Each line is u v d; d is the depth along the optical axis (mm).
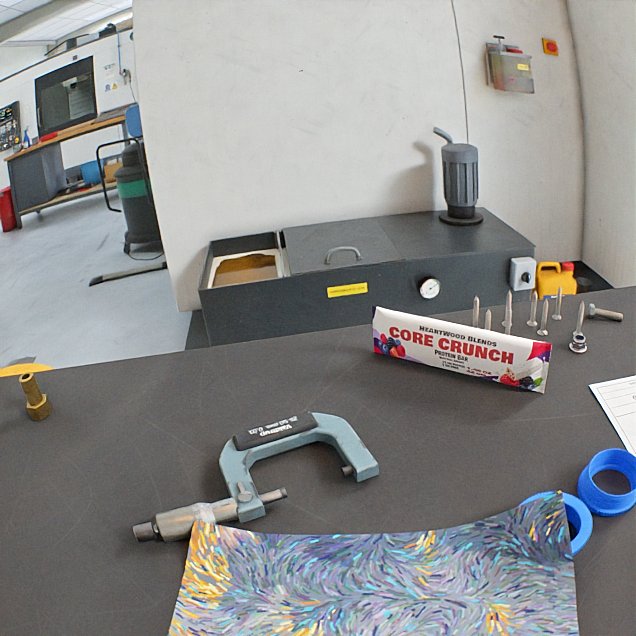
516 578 221
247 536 277
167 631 217
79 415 395
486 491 290
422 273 1593
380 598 233
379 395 388
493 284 1642
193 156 1791
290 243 1780
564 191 2018
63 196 4763
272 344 468
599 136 1755
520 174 1964
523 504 249
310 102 1746
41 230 4426
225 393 409
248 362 446
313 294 1584
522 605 209
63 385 438
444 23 1617
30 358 987
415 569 247
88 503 305
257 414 382
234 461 317
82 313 2542
